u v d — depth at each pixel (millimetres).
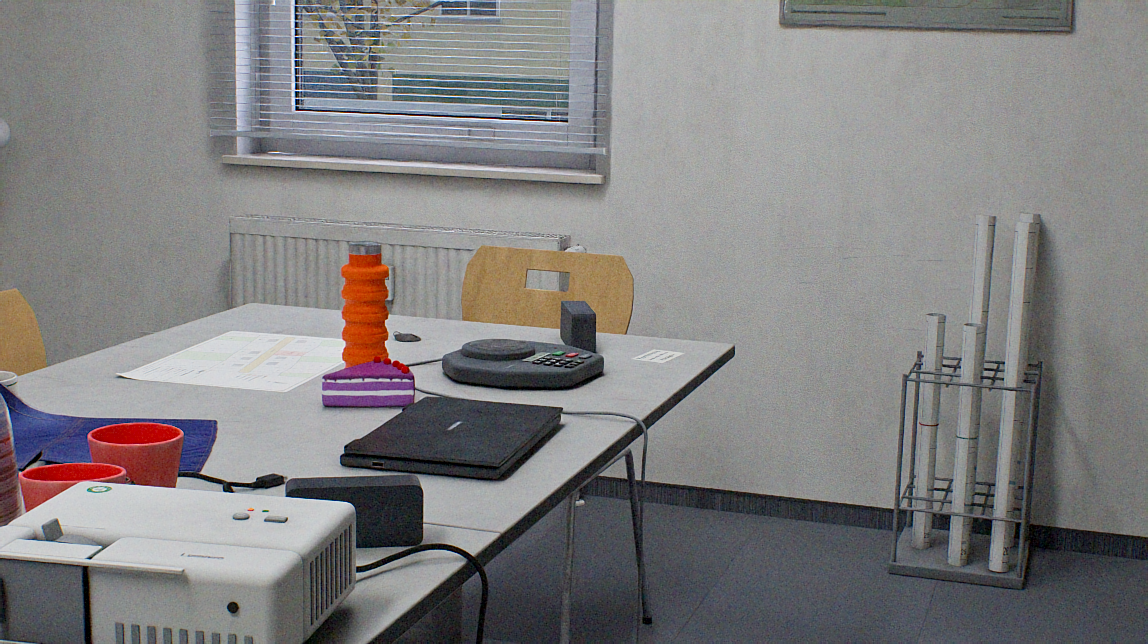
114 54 4830
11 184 5024
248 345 2863
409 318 3154
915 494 4072
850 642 3530
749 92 4246
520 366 2603
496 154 4643
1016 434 3875
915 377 4234
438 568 1735
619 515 4398
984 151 4083
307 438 2250
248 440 2233
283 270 4615
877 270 4219
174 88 4785
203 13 4713
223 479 2044
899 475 3930
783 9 4169
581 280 3524
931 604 3772
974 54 4051
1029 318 4037
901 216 4176
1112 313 4050
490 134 4607
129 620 1422
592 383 2630
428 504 1961
